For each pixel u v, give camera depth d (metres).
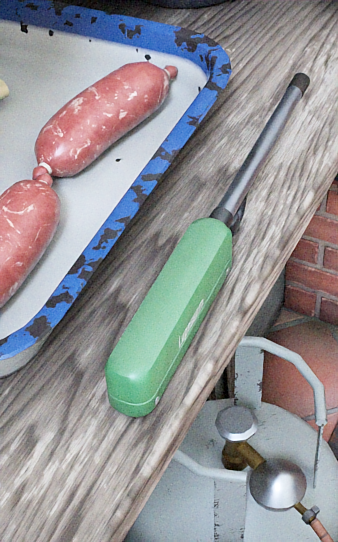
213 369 0.477
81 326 0.495
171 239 0.537
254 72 0.648
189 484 1.166
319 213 1.759
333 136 0.597
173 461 1.199
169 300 0.459
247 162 0.536
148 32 0.618
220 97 0.629
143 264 0.524
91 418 0.455
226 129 0.605
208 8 0.710
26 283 0.515
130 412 0.446
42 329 0.441
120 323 0.495
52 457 0.440
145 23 0.623
